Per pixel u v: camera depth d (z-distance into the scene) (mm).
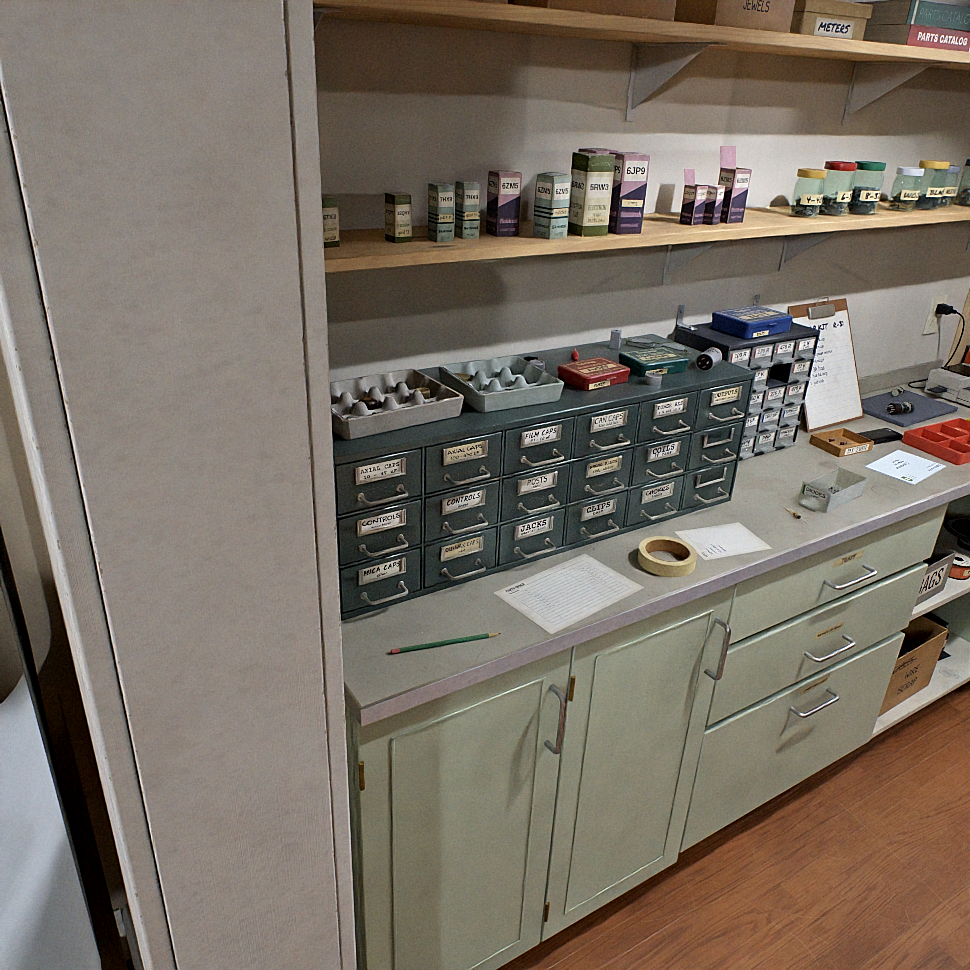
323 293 450
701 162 1690
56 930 930
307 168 418
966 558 2277
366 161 1311
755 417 1848
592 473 1436
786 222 1630
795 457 1912
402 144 1332
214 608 485
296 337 445
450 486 1276
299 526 494
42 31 333
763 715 1780
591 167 1323
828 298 2074
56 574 482
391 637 1234
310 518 496
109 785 504
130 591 452
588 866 1630
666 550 1498
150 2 349
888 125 1959
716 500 1620
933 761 2298
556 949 1751
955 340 2515
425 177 1376
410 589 1316
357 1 984
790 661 1747
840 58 1705
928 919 1854
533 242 1303
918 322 2375
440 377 1420
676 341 1826
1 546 943
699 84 1608
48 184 356
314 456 487
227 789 545
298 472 479
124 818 517
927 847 2032
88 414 402
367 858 1253
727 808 1868
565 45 1419
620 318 1741
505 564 1411
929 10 1548
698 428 1552
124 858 540
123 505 430
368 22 1229
